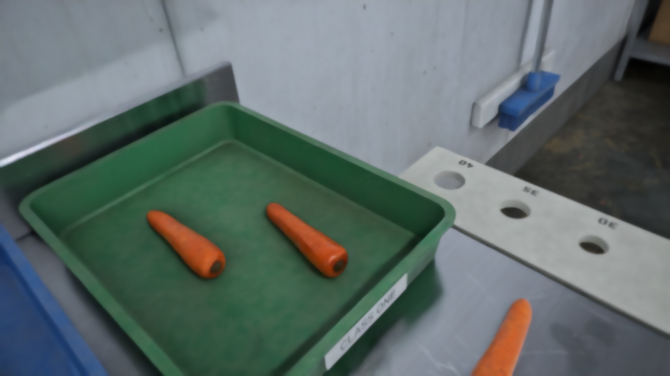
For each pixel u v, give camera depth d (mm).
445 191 589
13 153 533
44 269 528
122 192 610
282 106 833
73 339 382
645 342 413
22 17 499
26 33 507
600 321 432
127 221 576
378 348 425
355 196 567
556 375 395
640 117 2280
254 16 714
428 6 1040
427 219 502
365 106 1016
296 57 811
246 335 440
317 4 798
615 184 1911
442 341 427
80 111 582
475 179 603
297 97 852
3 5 483
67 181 557
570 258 492
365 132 1056
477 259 499
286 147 622
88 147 585
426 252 466
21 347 445
